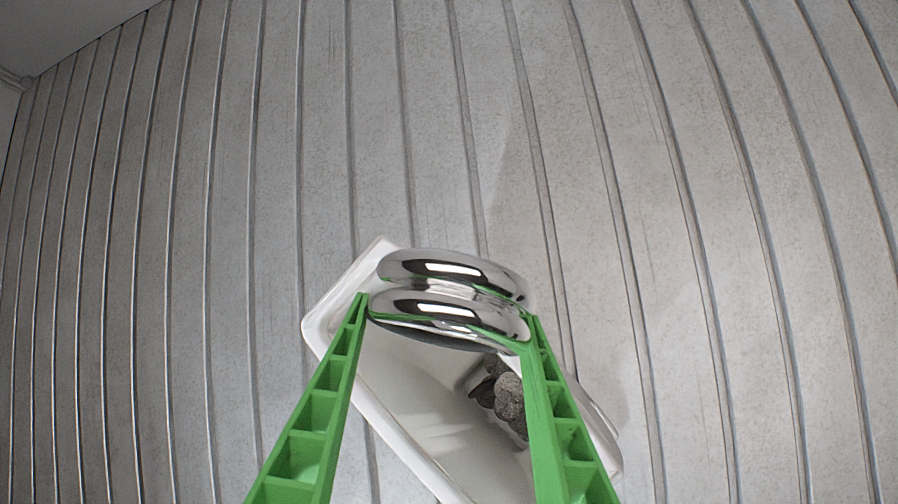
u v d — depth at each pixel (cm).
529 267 46.8
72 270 64.1
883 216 39.4
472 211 49.7
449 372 39.7
